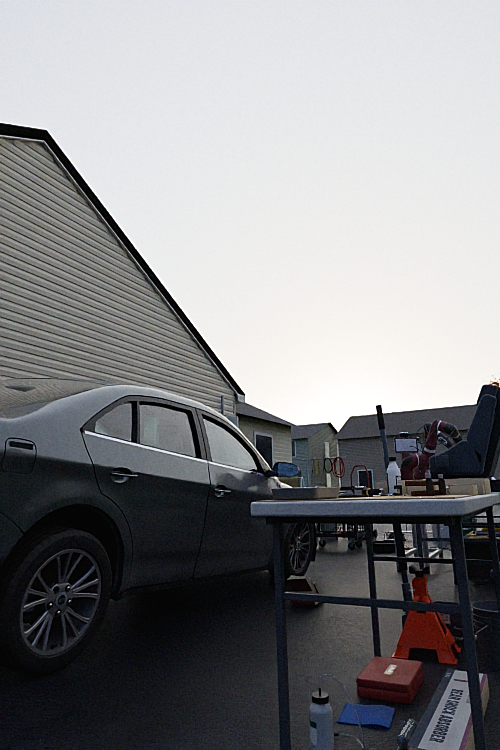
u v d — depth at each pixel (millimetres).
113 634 2933
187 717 1810
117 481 2670
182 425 3523
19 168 6481
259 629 2962
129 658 2488
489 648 2241
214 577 3514
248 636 2822
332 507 1402
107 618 3326
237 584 4465
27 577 2184
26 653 2176
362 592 3973
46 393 3844
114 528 2662
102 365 7319
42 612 2308
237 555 3728
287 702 1493
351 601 1450
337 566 5397
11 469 2149
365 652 2490
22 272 6322
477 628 2306
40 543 2272
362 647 2571
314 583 3595
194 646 2660
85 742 1643
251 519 3854
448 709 1647
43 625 2282
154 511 2904
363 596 3821
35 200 6651
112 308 7652
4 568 2198
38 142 6797
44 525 2495
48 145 7012
